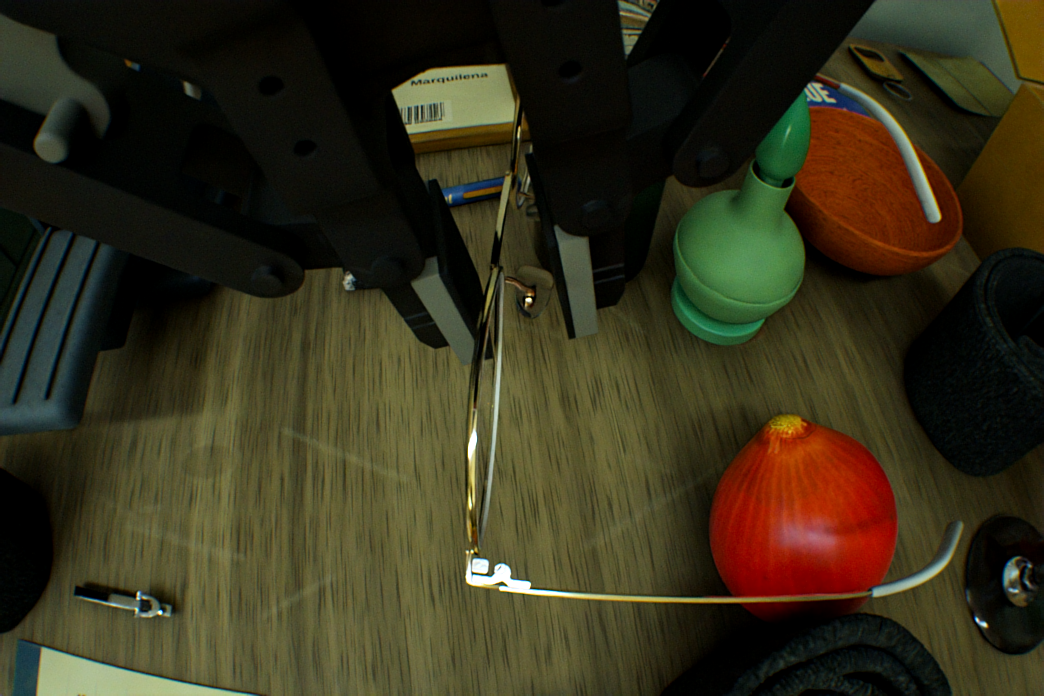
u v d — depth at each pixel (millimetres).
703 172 75
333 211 72
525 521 221
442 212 99
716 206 226
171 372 261
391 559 214
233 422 246
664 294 278
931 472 222
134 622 195
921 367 229
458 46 54
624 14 124
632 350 262
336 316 276
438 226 95
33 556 193
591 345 263
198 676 185
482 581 91
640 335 266
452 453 237
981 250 289
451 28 52
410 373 258
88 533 215
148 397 253
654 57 78
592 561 212
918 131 367
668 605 201
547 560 213
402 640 197
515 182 111
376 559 214
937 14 436
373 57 53
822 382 250
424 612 203
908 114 379
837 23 54
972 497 213
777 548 152
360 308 278
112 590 201
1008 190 254
